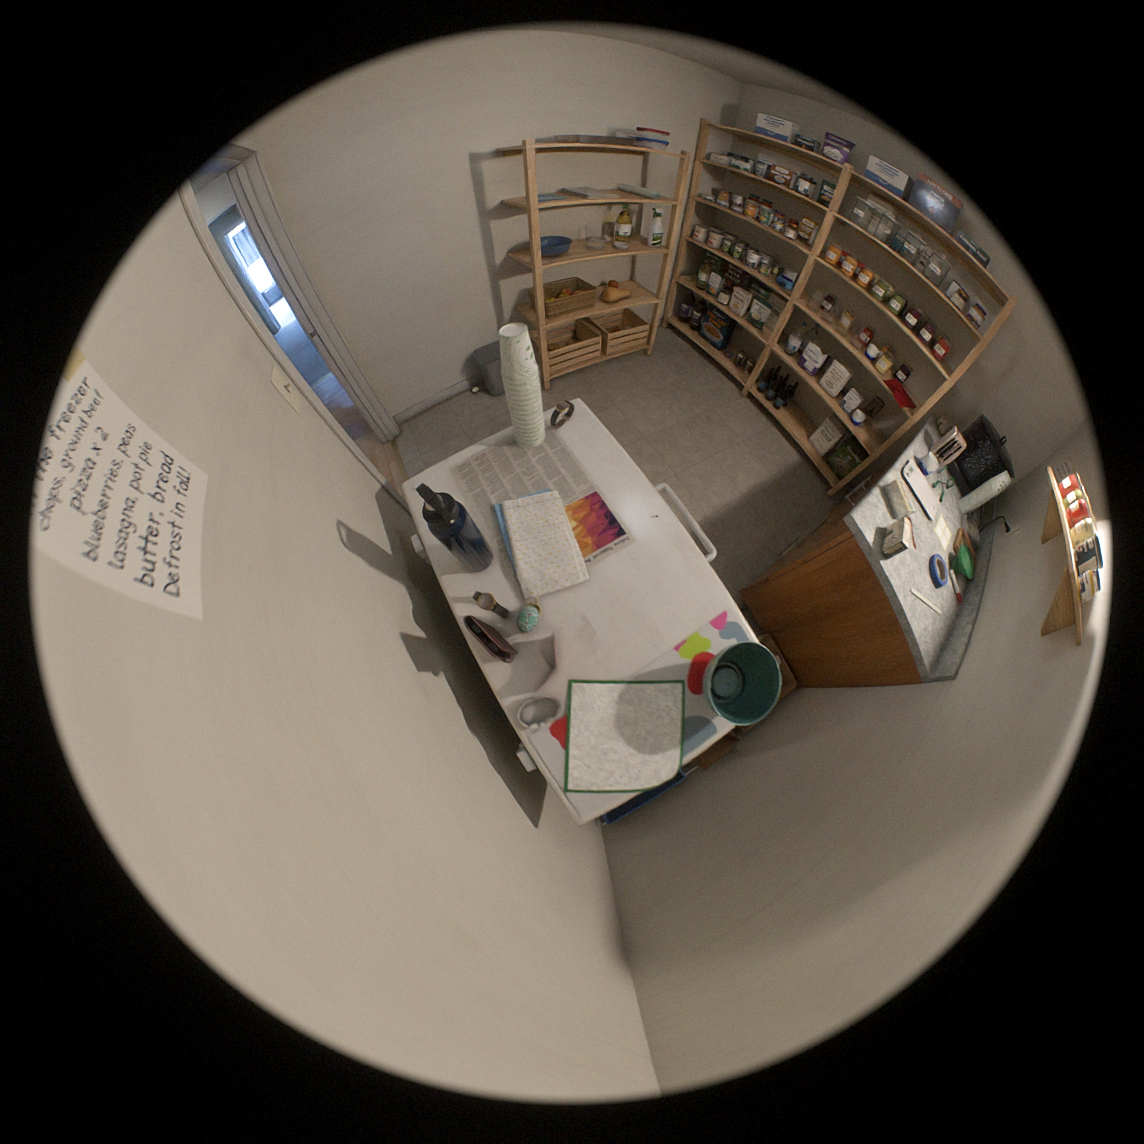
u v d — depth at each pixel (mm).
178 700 99
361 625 462
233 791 107
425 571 1036
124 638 64
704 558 727
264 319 2417
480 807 459
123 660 57
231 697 157
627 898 607
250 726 162
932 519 689
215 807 82
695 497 1731
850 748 644
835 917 194
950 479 744
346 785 233
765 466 1811
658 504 768
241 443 282
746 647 590
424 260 1061
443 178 678
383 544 754
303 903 86
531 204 816
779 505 1725
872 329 971
